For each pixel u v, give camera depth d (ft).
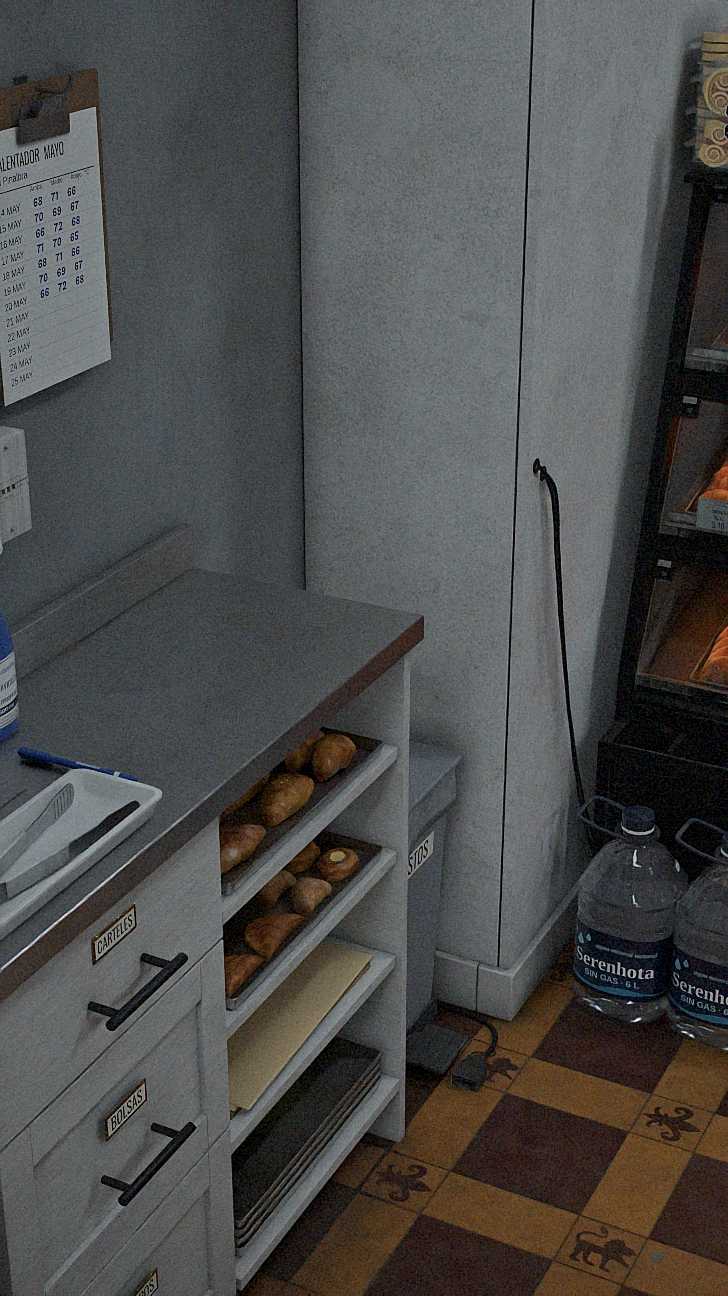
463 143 8.288
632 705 10.117
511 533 8.925
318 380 9.093
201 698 7.254
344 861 8.205
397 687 8.109
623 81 8.872
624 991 9.858
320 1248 8.484
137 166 7.552
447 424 8.860
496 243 8.396
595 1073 9.628
